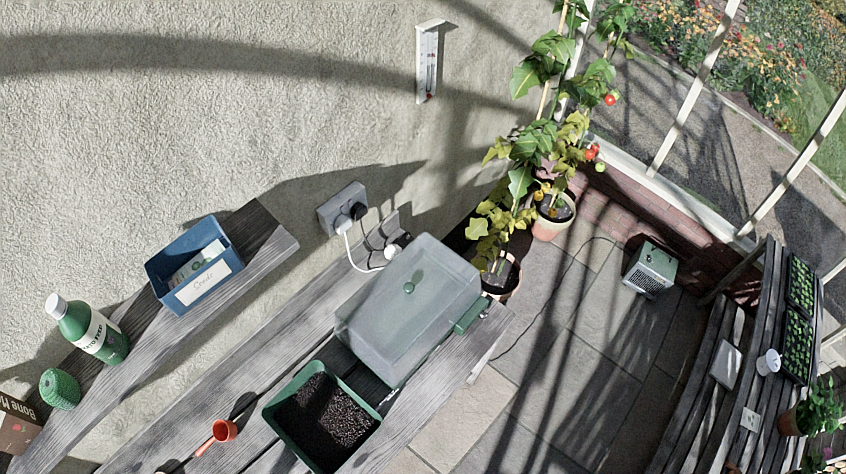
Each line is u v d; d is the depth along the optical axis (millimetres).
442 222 1740
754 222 1518
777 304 1196
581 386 1776
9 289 366
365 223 1219
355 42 753
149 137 508
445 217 1734
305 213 955
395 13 785
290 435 901
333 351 1074
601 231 2398
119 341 510
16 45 244
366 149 1007
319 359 1057
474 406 1733
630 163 1982
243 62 578
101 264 531
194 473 804
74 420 433
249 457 860
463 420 1690
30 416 384
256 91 637
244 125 659
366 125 949
